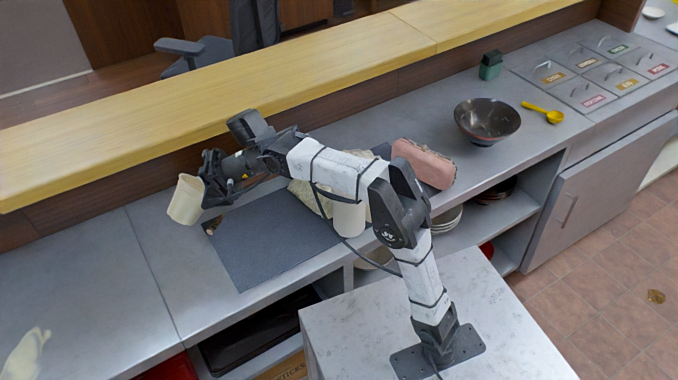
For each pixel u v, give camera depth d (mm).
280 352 1359
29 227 1176
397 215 761
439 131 1492
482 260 1194
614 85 1655
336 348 1035
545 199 1717
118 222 1243
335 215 1161
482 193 1636
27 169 989
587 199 1863
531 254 1914
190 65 2237
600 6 1969
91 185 1200
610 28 1948
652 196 2457
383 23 1422
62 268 1143
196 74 1236
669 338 1911
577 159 1653
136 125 1088
